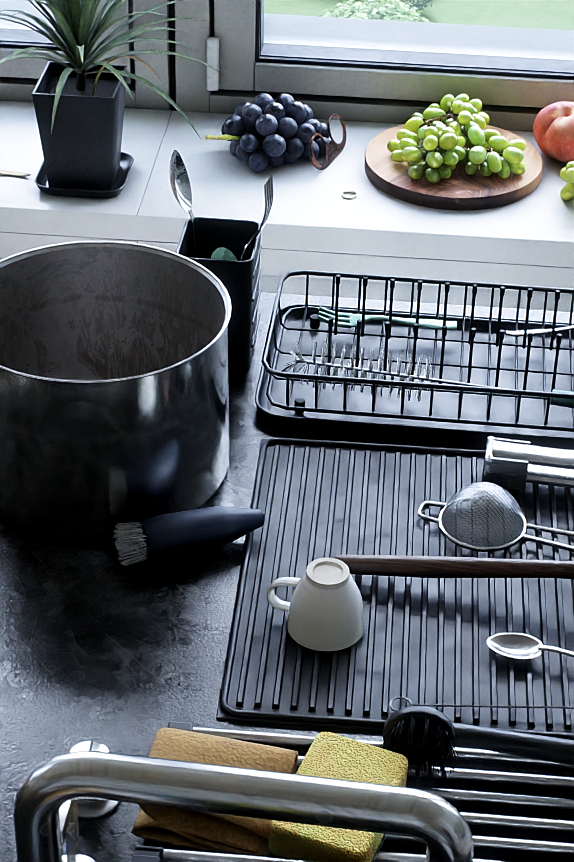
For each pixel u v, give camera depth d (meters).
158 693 1.373
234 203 2.490
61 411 1.452
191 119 2.710
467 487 1.533
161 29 2.666
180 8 2.646
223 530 1.500
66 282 1.636
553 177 2.578
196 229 1.738
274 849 1.213
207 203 2.488
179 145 2.636
